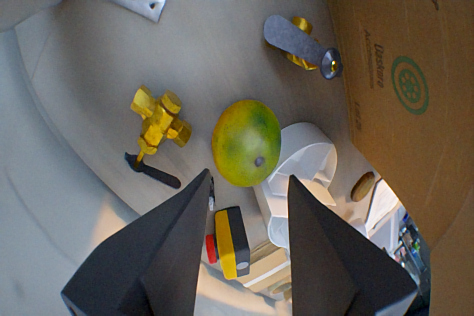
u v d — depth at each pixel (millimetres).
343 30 165
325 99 231
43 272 75
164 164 220
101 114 165
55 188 133
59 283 91
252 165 169
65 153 163
